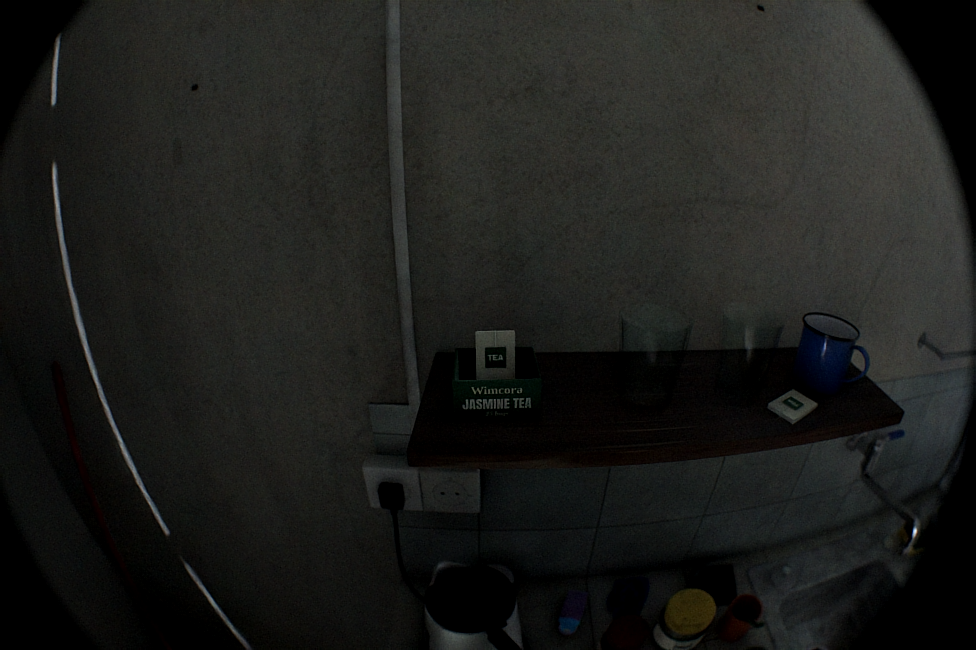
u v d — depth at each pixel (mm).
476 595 543
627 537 753
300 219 579
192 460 766
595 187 543
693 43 458
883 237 519
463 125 525
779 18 420
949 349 578
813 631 649
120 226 592
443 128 528
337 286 612
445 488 673
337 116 526
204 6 458
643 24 457
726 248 558
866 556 639
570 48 479
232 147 543
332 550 824
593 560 780
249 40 484
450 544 776
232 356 666
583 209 555
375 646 989
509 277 594
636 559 778
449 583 566
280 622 993
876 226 515
